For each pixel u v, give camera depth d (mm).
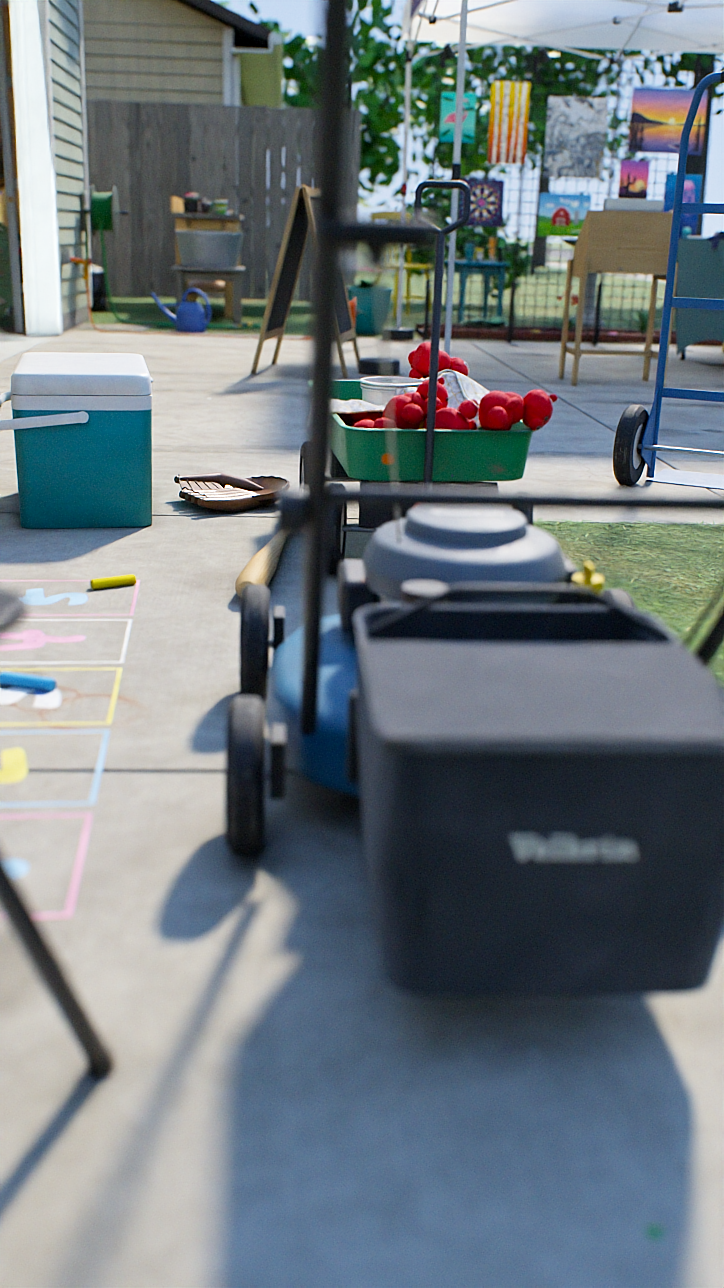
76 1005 1038
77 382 3039
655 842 1085
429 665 1218
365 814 1325
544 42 8426
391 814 1075
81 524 3151
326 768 1577
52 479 3100
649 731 1072
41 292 8296
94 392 3053
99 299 10727
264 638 1930
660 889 1104
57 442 3074
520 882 1090
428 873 1081
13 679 2059
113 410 3075
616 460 3797
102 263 12206
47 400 3036
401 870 1087
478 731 1060
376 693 1140
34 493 3103
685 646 1398
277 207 12140
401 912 1103
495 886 1090
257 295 12383
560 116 8473
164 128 11863
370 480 2620
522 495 1121
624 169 8602
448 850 1075
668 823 1079
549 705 1124
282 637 1988
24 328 8915
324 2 698
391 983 1145
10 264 8286
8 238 8786
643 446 3860
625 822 1075
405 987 1134
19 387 3018
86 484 3121
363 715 1298
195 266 9766
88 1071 1131
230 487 3527
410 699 1128
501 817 1066
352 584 1777
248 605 1945
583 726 1078
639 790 1066
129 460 3122
